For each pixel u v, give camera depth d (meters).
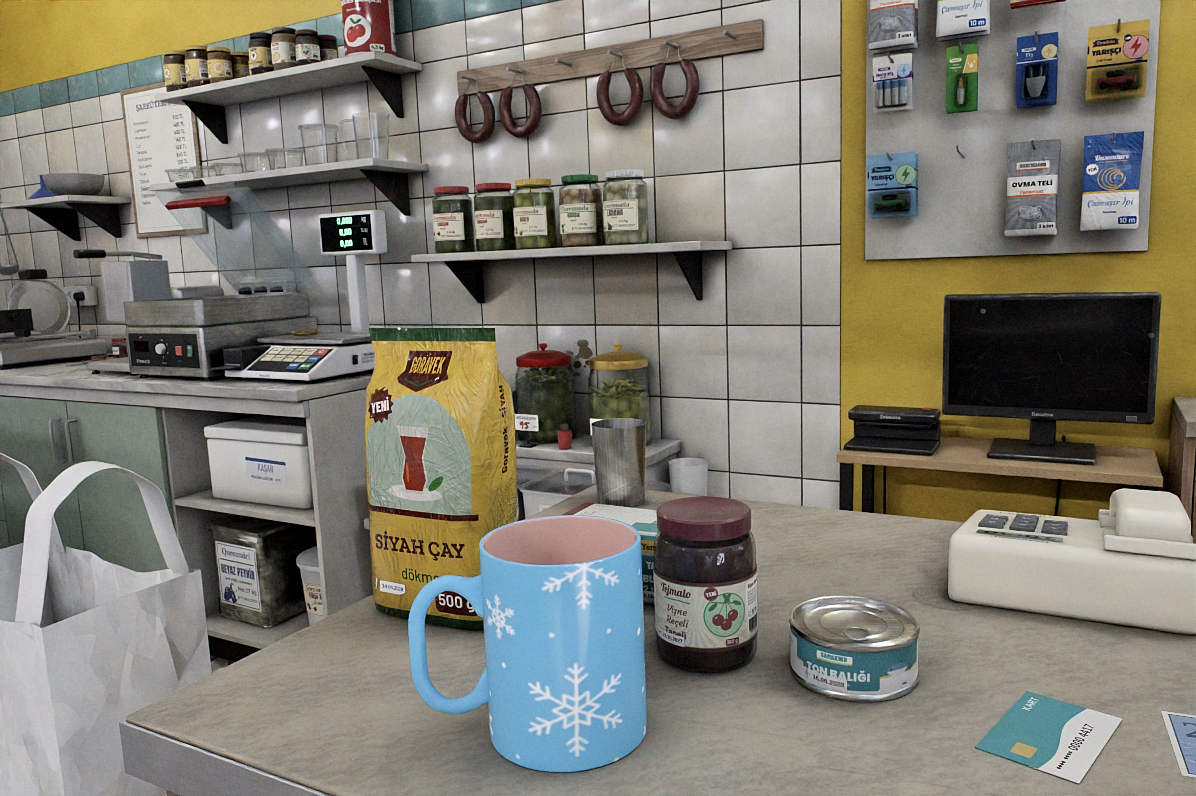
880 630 0.577
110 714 0.779
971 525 0.752
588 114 2.427
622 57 2.318
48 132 3.642
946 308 1.900
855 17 2.057
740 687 0.578
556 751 0.486
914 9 1.912
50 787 0.756
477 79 2.568
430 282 2.782
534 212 2.370
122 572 0.912
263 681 0.612
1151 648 0.610
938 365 2.081
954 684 0.571
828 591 0.735
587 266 2.499
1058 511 2.002
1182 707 0.532
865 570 0.780
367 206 2.862
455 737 0.530
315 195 2.967
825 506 2.264
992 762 0.483
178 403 2.538
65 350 3.293
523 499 2.173
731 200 2.265
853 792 0.461
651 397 2.462
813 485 2.271
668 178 2.341
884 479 2.155
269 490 2.525
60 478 0.771
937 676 0.582
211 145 3.177
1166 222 1.823
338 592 2.423
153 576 0.887
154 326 2.609
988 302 1.857
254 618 2.674
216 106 3.085
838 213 2.140
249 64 2.871
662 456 2.330
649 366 2.450
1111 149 1.776
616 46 2.341
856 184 2.112
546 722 0.484
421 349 0.697
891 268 2.101
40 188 3.484
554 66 2.439
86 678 0.758
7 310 3.142
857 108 2.085
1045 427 1.872
